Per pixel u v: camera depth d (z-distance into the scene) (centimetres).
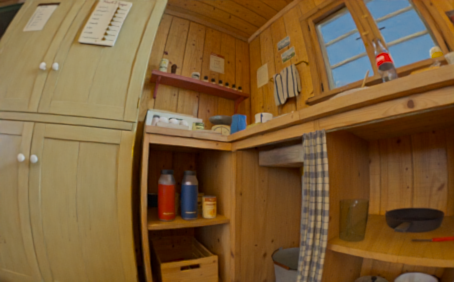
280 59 137.4
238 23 155.3
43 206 45.5
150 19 76.9
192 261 77.3
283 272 67.8
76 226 53.1
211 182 108.8
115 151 66.6
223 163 97.6
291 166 92.6
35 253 38.1
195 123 102.9
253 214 89.7
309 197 48.3
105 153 64.1
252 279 85.2
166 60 119.5
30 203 41.4
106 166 63.9
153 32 77.8
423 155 51.8
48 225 45.5
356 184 62.7
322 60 102.6
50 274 39.8
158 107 123.7
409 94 26.7
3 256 25.3
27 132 43.0
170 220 75.3
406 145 59.6
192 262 77.3
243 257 83.7
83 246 53.1
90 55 60.6
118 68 68.6
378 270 60.7
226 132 124.0
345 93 41.5
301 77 118.4
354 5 75.2
